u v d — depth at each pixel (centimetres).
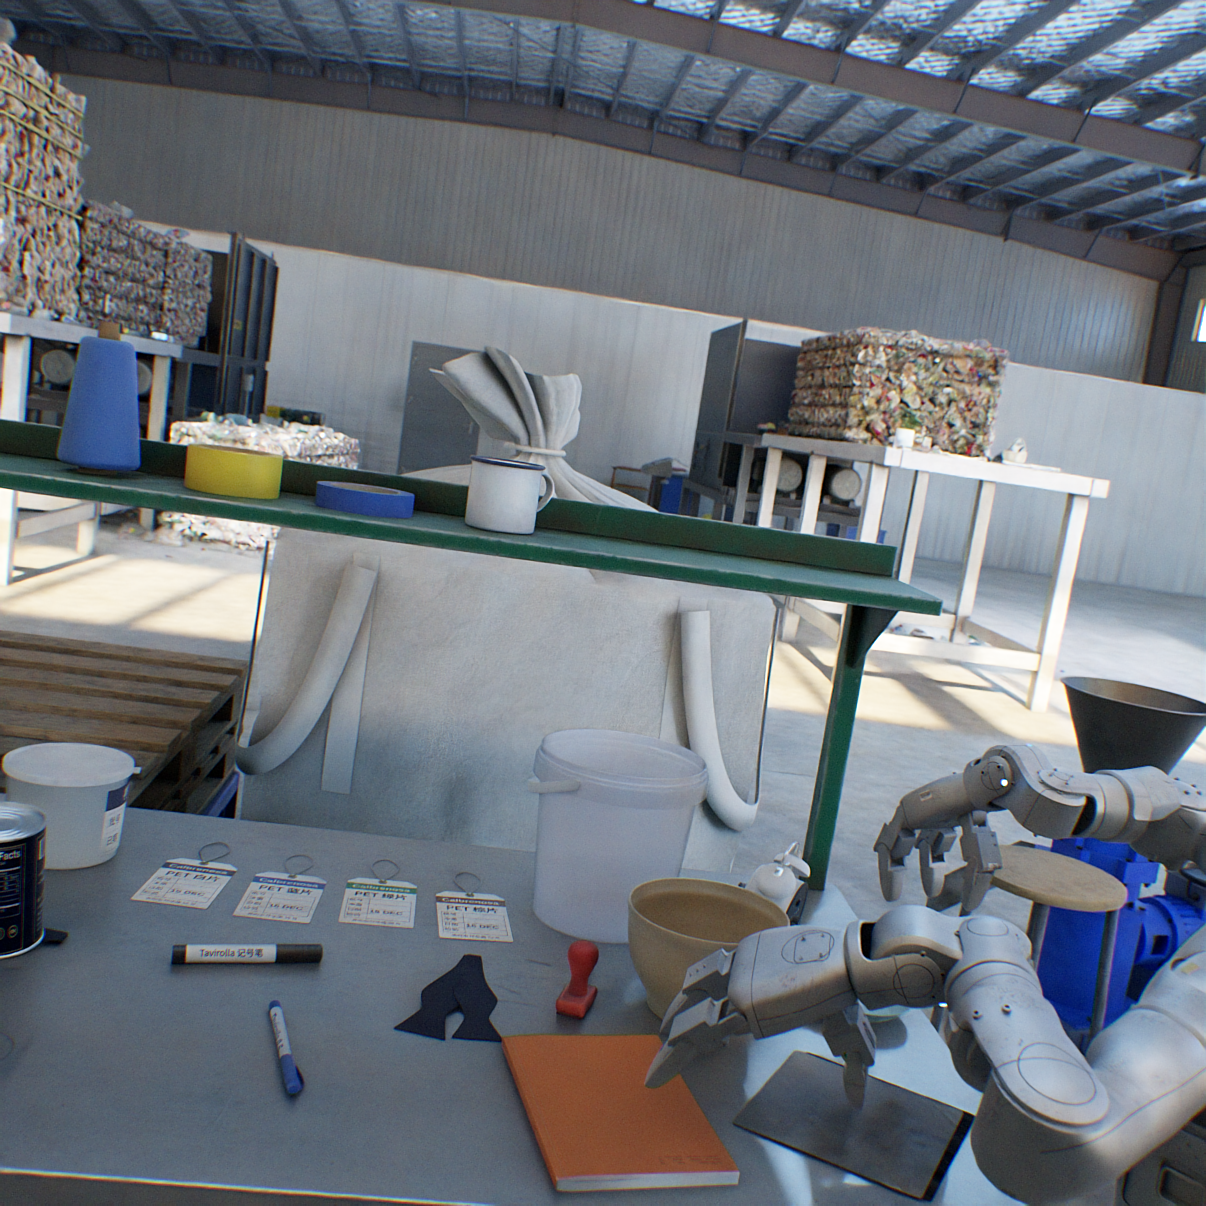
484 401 242.5
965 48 2282.0
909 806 124.1
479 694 212.3
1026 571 2018.8
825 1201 97.2
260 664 210.8
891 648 788.4
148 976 116.4
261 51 2990.3
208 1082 100.7
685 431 1930.0
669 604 214.5
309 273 1839.6
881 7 2091.1
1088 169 2900.6
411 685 210.6
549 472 245.8
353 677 210.6
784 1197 97.0
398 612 209.4
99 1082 98.5
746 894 131.1
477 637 211.3
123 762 142.4
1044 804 112.2
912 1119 111.0
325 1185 90.1
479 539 137.3
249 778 213.4
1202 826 115.0
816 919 155.5
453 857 158.0
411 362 1873.4
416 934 134.0
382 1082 104.5
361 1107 100.5
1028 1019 73.3
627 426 1920.3
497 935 136.6
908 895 424.3
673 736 217.8
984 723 739.6
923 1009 336.8
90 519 853.5
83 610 677.2
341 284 1846.4
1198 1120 87.7
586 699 214.2
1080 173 2940.3
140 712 250.5
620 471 1930.6
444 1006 118.2
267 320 1384.5
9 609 652.6
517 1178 94.3
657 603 214.0
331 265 1840.6
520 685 213.7
